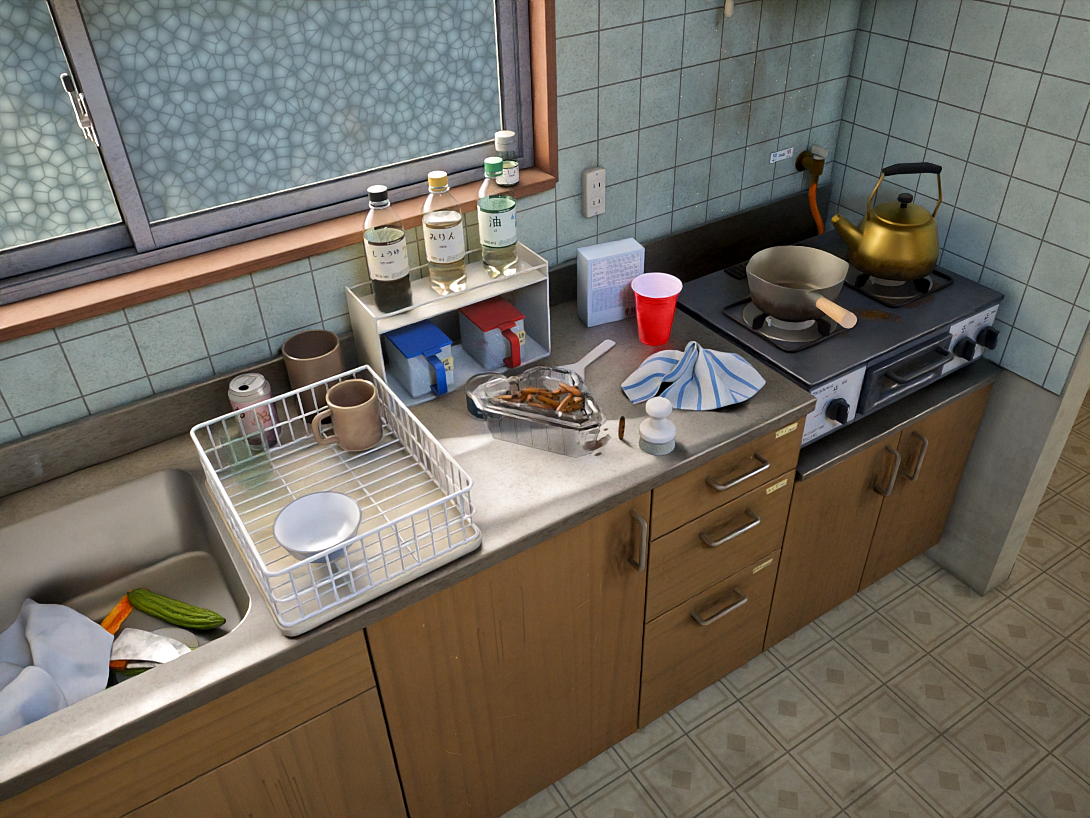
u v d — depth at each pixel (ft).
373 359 4.816
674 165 5.910
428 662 4.226
